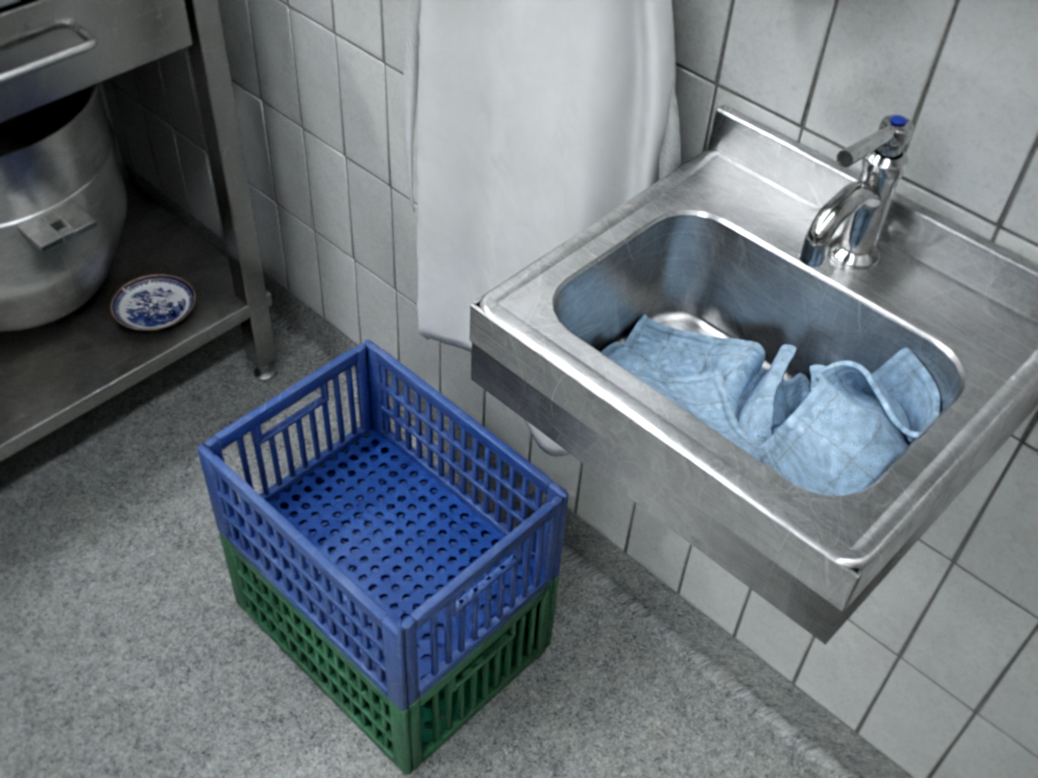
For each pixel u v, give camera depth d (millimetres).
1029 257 985
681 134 1201
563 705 1669
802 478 920
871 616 1389
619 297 1093
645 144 1141
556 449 1512
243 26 1730
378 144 1632
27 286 1708
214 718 1631
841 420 955
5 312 1752
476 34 1221
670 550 1635
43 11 1351
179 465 1949
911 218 1031
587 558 1824
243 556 1586
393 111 1561
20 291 1710
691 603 1668
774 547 854
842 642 1458
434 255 1476
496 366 1010
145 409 2034
